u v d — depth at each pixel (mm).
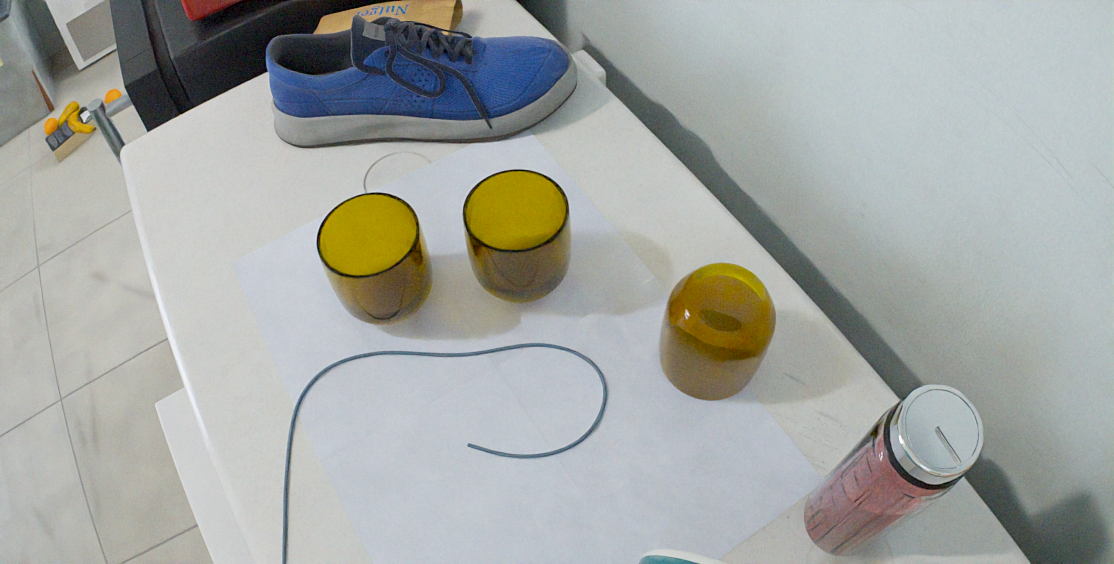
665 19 797
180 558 1256
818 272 771
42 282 1627
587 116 708
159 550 1262
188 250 626
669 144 926
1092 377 475
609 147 685
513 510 497
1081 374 486
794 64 651
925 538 473
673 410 538
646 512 495
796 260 799
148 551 1258
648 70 883
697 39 764
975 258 555
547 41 688
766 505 495
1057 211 455
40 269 1651
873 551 471
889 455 353
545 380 553
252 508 495
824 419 531
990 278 548
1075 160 421
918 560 464
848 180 661
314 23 827
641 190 656
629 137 692
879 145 603
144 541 1269
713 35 737
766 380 551
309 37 660
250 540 483
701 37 756
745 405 539
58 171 1850
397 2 777
